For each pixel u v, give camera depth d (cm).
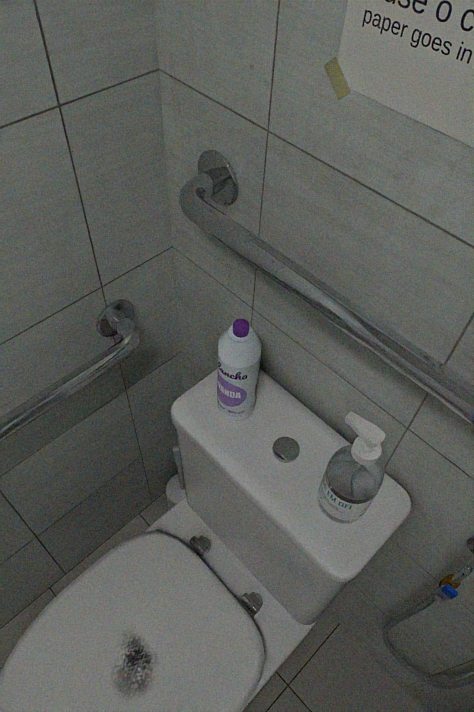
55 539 127.5
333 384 79.3
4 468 96.5
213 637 94.6
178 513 113.4
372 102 48.9
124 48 63.9
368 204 55.8
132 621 95.7
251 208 70.7
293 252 69.2
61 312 83.0
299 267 59.4
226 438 81.5
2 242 67.9
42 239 72.1
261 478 77.6
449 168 46.9
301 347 80.2
